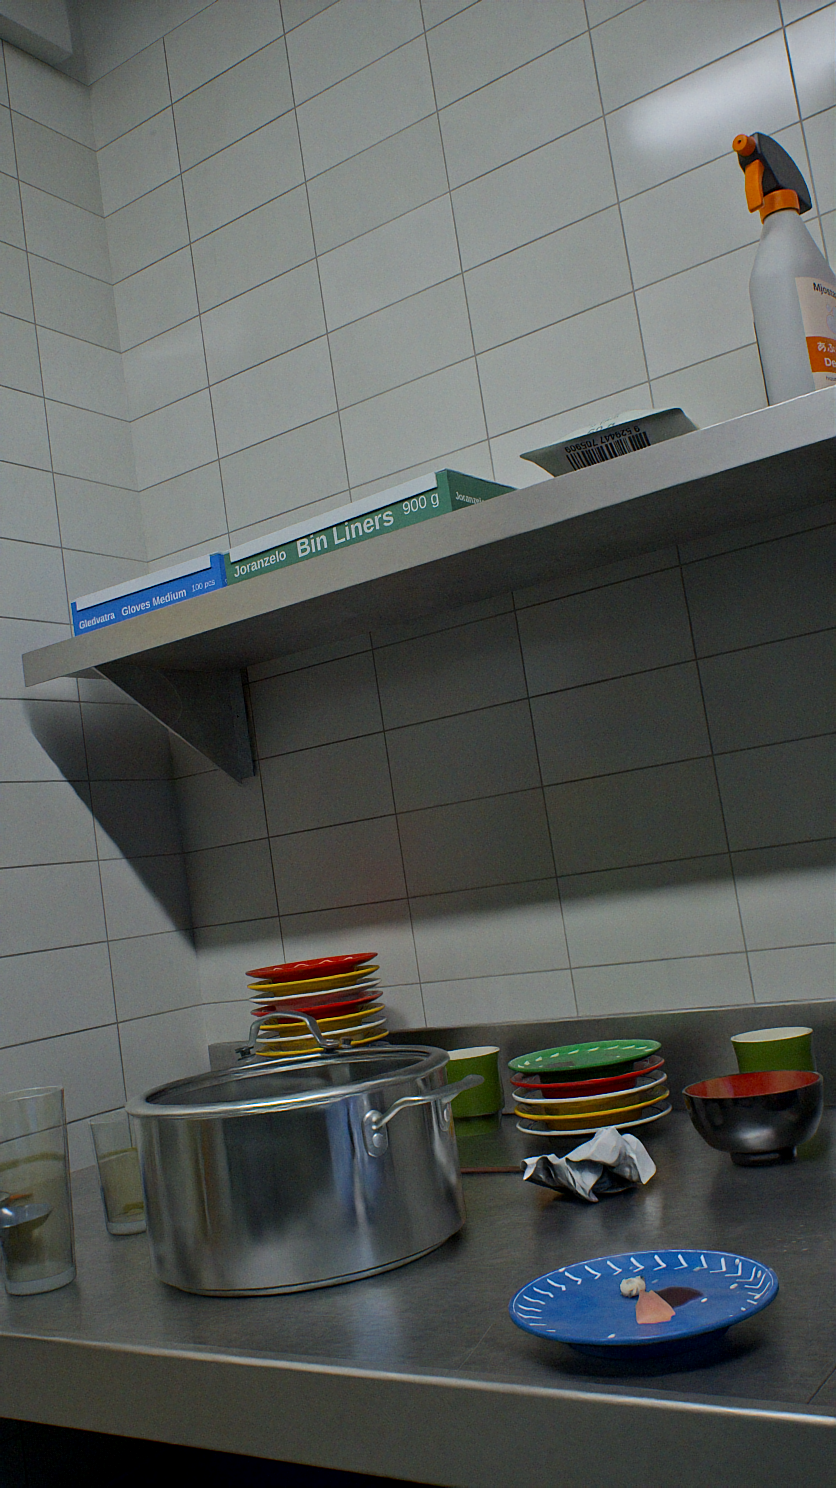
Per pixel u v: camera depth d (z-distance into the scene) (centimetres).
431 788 154.6
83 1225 121.3
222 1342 82.2
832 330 113.6
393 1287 88.4
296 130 167.2
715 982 134.9
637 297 140.6
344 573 128.5
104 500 176.6
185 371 177.6
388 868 158.0
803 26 130.9
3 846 153.1
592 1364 69.7
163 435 179.8
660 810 138.5
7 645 158.9
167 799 176.1
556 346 146.0
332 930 162.6
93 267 183.1
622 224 141.7
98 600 156.8
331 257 163.9
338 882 162.2
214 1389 78.0
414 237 156.9
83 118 186.9
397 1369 71.5
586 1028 140.6
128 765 171.5
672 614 138.0
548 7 147.1
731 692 134.3
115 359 183.3
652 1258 80.6
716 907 134.9
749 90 134.0
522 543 127.1
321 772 163.8
